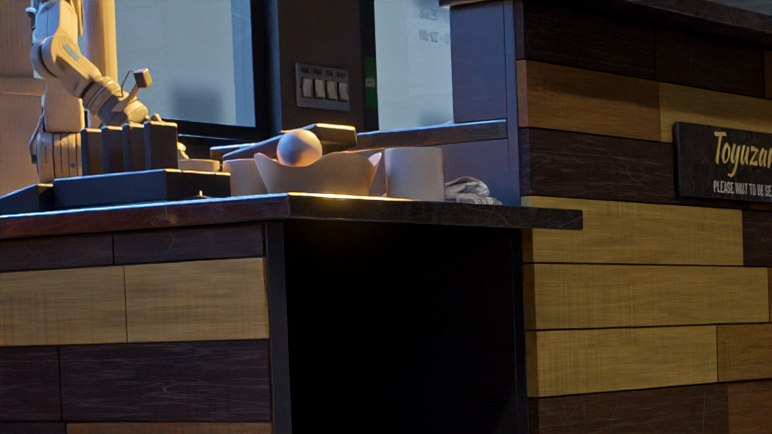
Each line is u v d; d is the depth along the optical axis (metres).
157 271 2.441
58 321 2.542
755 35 3.317
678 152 3.205
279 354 2.369
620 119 3.079
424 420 3.007
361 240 2.921
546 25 2.913
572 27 2.970
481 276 2.932
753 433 3.444
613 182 3.061
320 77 4.875
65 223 2.508
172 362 2.439
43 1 3.083
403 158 2.655
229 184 2.633
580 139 2.984
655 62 3.168
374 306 3.044
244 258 2.371
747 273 3.416
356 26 5.002
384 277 3.030
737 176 3.366
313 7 4.866
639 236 3.125
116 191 2.584
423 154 2.657
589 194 3.005
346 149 2.880
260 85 4.774
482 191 2.862
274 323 2.362
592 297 3.011
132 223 2.446
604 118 3.041
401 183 2.658
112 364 2.495
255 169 2.760
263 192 2.766
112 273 2.484
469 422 2.961
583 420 2.994
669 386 3.240
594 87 3.017
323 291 3.097
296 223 2.421
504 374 2.922
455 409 2.974
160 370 2.451
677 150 3.206
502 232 2.810
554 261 2.927
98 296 2.500
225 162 2.773
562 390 2.944
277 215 2.319
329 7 4.916
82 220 2.492
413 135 2.982
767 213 3.481
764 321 3.468
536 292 2.887
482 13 2.901
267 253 2.352
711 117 3.318
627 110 3.096
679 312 3.226
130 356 2.477
